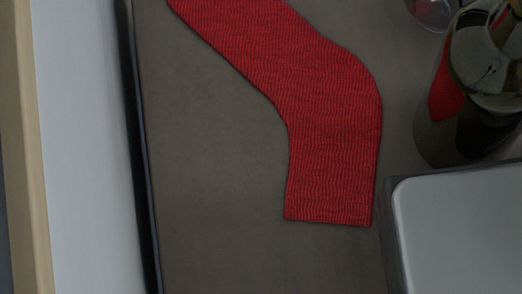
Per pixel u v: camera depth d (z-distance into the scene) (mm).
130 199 855
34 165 389
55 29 595
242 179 872
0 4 397
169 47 900
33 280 372
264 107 886
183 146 879
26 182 381
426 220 729
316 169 869
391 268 785
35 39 529
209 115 885
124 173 838
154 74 894
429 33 899
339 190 864
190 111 886
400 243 728
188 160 876
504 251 722
